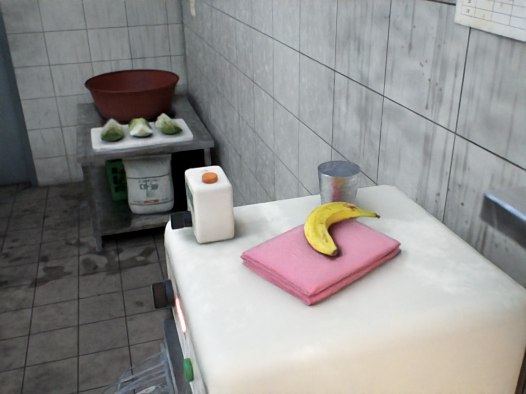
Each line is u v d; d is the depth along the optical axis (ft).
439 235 2.779
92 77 10.769
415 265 2.535
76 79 11.366
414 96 3.336
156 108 10.239
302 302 2.298
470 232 2.989
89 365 7.001
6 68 10.887
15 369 6.962
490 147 2.733
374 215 2.760
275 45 5.787
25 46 10.835
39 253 9.518
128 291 8.446
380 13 3.588
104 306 8.114
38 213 10.905
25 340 7.462
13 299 8.317
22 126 11.423
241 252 2.668
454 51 2.901
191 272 2.536
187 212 2.788
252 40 6.609
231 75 7.931
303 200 3.174
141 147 8.925
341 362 2.109
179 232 2.877
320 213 2.641
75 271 8.981
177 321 2.962
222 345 2.072
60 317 7.899
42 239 9.959
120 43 11.326
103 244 9.754
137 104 9.981
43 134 11.629
